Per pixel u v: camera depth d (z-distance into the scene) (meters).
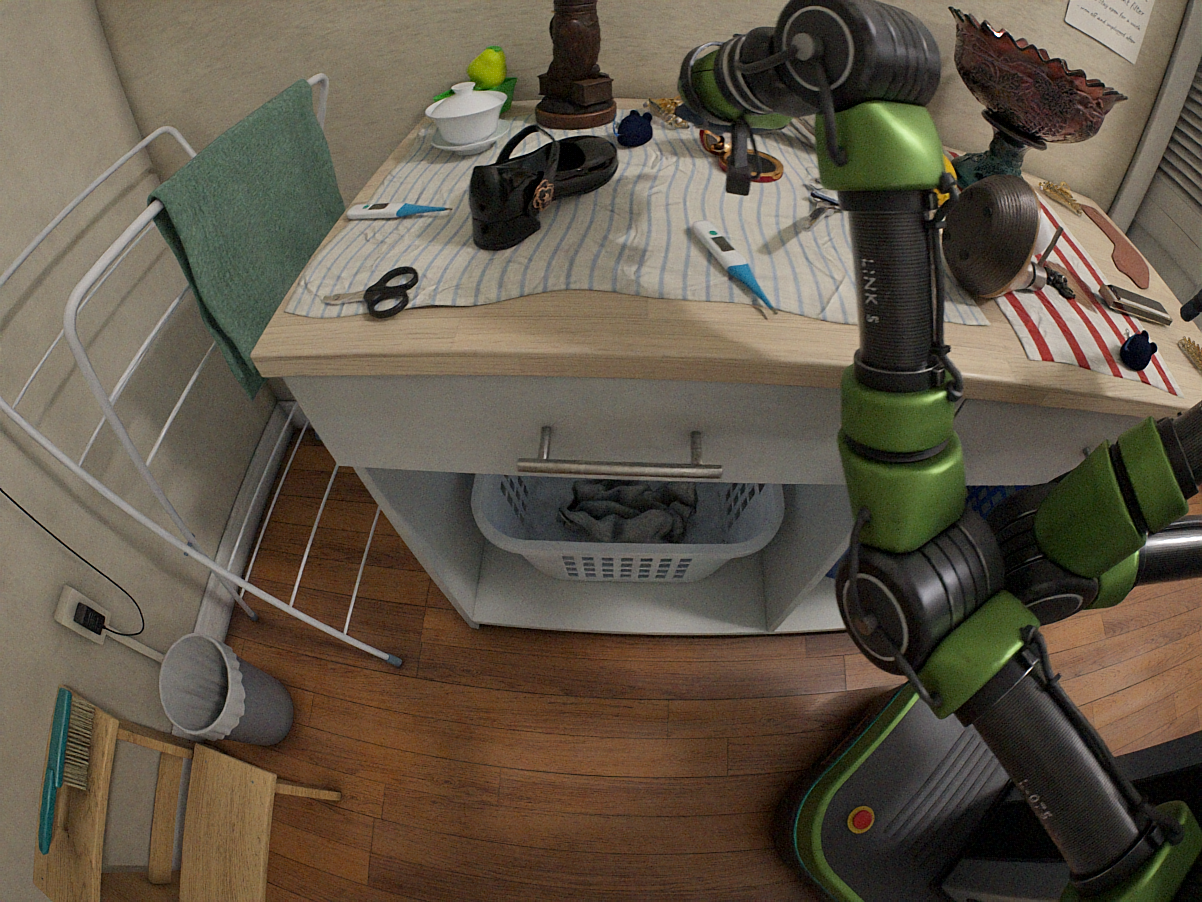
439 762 0.919
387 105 0.707
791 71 0.227
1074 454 0.458
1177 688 0.784
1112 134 0.537
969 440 0.452
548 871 0.787
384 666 1.038
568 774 0.912
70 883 0.284
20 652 0.439
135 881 0.451
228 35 0.545
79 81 0.446
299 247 0.619
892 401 0.273
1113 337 0.402
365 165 0.798
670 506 1.122
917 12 0.505
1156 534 0.273
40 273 0.499
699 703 0.994
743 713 0.975
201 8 0.487
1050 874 0.325
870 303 0.270
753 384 0.415
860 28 0.176
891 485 0.288
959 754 0.658
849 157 0.225
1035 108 0.380
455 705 0.994
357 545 1.210
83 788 0.389
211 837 0.571
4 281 0.368
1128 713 0.796
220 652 0.849
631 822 0.850
